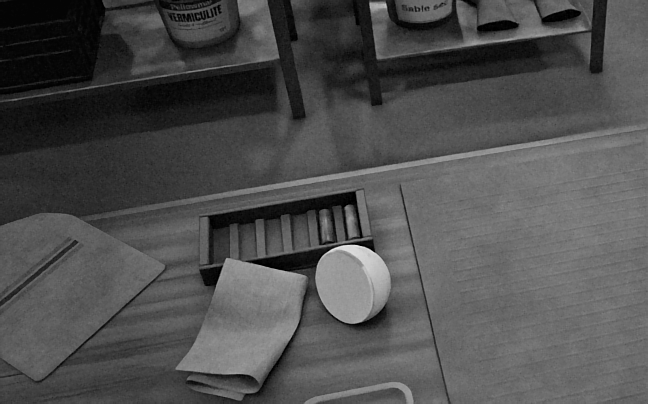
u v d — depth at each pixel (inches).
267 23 109.51
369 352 42.40
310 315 43.89
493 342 42.81
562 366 41.90
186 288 44.87
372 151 106.11
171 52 104.78
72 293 44.29
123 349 41.98
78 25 97.81
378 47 110.47
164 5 100.78
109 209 98.04
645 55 121.68
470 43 111.45
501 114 111.67
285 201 47.74
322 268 43.29
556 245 47.48
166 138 107.08
